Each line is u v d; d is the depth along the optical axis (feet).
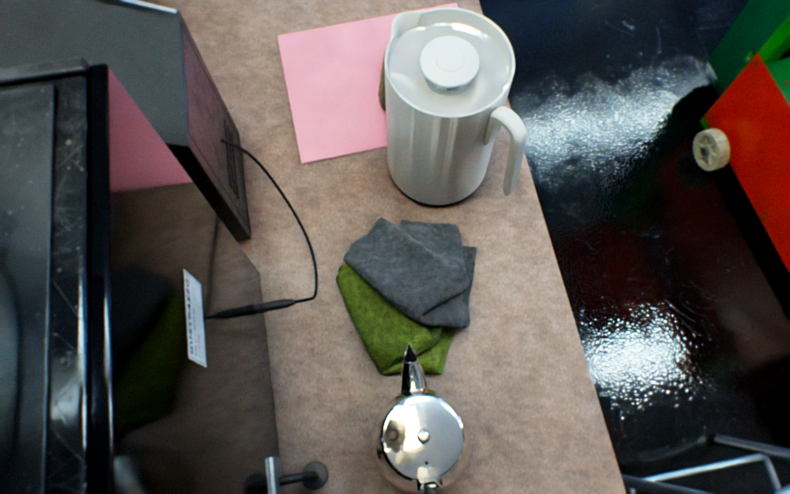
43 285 1.024
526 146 6.184
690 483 5.014
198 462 1.331
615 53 6.606
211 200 2.204
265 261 2.587
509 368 2.420
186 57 2.021
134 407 1.052
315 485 2.250
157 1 3.105
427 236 2.540
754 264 5.714
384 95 2.719
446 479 1.917
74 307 1.020
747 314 5.537
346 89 2.895
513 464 2.288
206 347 1.547
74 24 1.818
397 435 1.924
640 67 6.538
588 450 2.306
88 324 1.021
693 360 5.385
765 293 5.610
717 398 5.264
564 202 5.953
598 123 6.282
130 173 1.232
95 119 1.162
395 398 2.035
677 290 5.622
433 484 1.870
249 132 2.820
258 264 2.583
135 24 1.930
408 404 1.961
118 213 1.134
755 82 5.296
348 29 3.025
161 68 1.914
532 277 2.559
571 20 6.772
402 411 1.952
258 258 2.593
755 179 5.616
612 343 5.442
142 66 1.881
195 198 1.697
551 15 6.798
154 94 1.863
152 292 1.236
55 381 0.975
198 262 1.612
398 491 2.254
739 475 5.036
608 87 6.444
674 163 6.109
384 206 2.681
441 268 2.373
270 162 2.762
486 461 2.292
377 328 2.386
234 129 2.670
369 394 2.384
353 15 3.070
